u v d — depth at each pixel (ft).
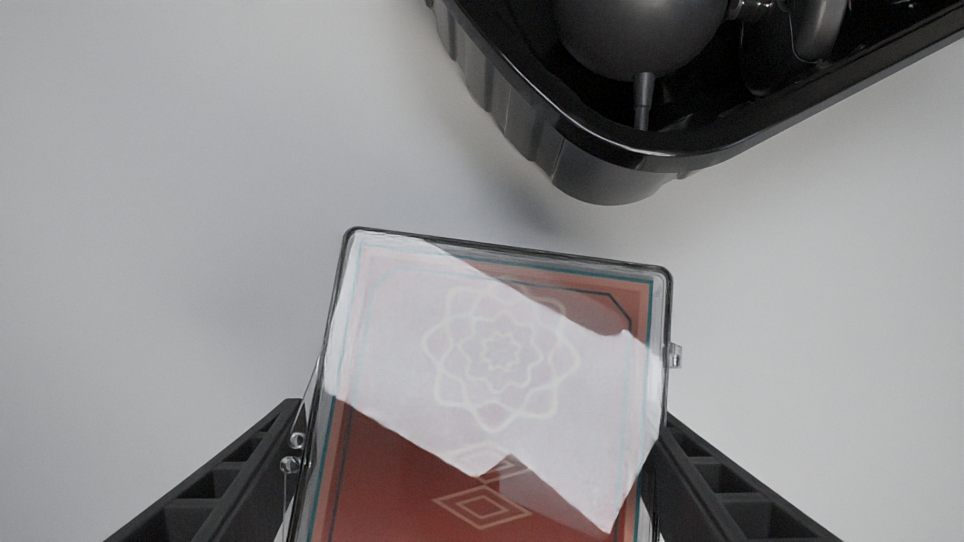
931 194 0.767
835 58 0.795
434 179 0.756
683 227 0.749
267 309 0.713
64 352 0.695
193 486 0.395
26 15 0.799
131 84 0.778
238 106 0.774
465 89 0.787
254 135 0.765
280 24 0.804
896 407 0.702
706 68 0.800
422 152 0.765
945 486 0.682
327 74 0.788
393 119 0.775
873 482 0.681
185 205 0.741
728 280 0.734
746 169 0.769
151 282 0.717
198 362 0.696
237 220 0.738
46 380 0.688
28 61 0.783
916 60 0.571
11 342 0.697
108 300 0.711
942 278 0.741
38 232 0.729
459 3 0.562
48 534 0.649
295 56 0.793
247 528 0.385
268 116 0.772
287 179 0.752
